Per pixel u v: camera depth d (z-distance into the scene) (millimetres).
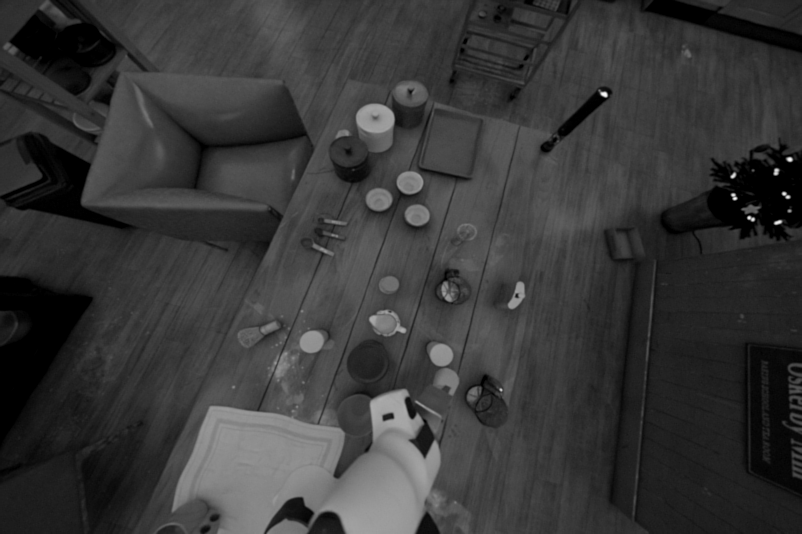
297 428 619
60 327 1304
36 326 1269
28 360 1232
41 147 1119
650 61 2034
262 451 604
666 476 1150
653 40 2088
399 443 274
